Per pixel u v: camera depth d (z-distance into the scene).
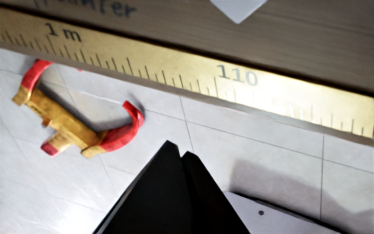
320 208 2.132
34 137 2.625
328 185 1.994
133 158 2.405
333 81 0.286
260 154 2.012
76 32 0.334
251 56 0.296
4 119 2.602
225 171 2.194
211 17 0.285
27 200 3.310
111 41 0.328
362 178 1.886
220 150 2.093
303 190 2.081
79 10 0.322
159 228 0.055
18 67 2.202
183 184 0.066
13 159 2.923
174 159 0.070
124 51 0.331
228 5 0.234
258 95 0.314
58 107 2.269
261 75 0.300
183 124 2.056
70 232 3.447
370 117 0.292
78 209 3.103
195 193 0.067
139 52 0.326
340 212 2.098
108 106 2.163
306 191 2.079
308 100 0.301
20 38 0.363
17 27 0.354
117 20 0.315
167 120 2.077
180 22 0.297
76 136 2.292
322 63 0.280
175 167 0.068
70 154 2.616
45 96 2.250
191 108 1.961
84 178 2.759
